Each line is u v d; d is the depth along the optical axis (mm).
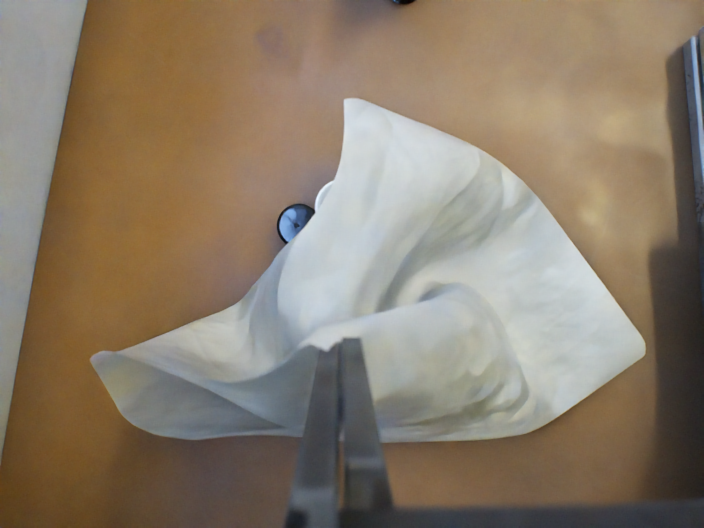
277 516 327
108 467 343
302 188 335
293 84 339
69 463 346
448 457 315
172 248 344
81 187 354
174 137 347
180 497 335
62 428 348
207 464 334
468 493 313
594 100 314
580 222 312
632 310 306
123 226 349
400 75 330
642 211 308
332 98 335
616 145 311
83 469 345
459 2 327
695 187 302
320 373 102
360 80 333
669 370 302
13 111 323
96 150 354
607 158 312
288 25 341
